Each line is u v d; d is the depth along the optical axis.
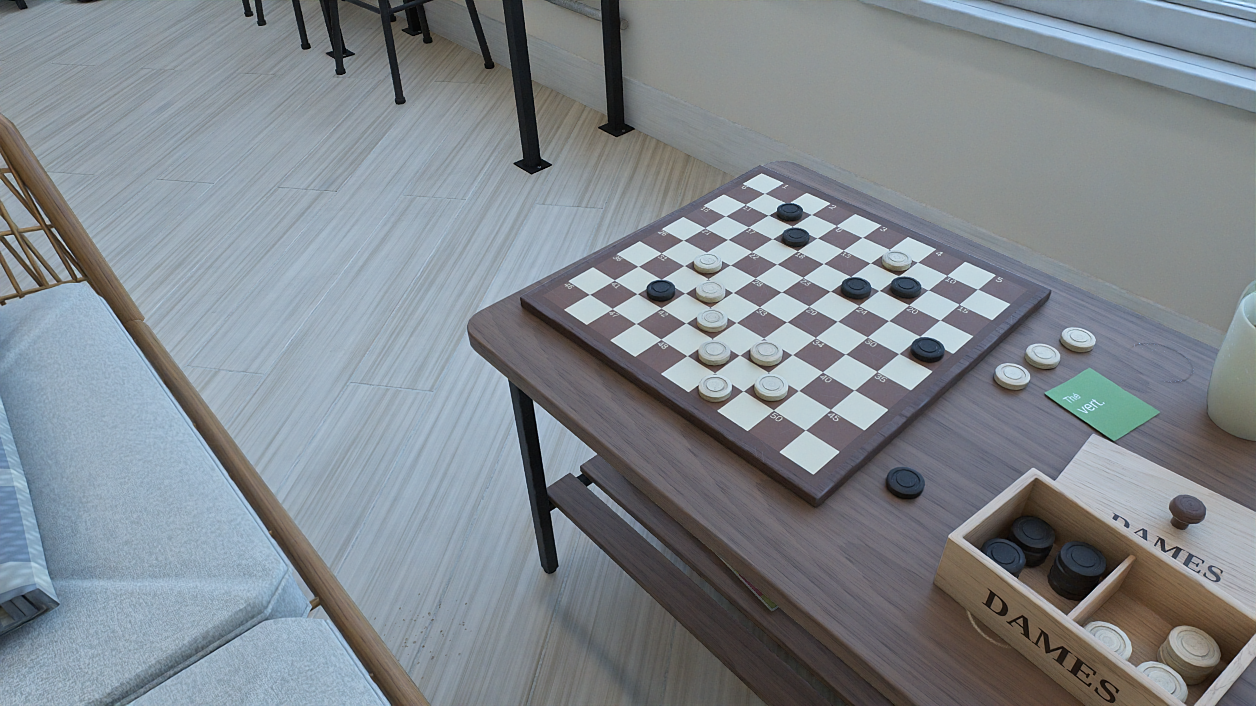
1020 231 1.460
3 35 2.791
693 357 0.803
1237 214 1.194
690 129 1.963
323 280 1.679
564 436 1.337
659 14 1.884
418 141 2.112
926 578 0.630
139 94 2.392
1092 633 0.560
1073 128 1.312
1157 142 1.230
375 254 1.741
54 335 0.849
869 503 0.684
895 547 0.651
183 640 0.587
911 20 1.433
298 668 0.572
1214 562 0.617
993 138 1.419
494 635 1.080
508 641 1.073
